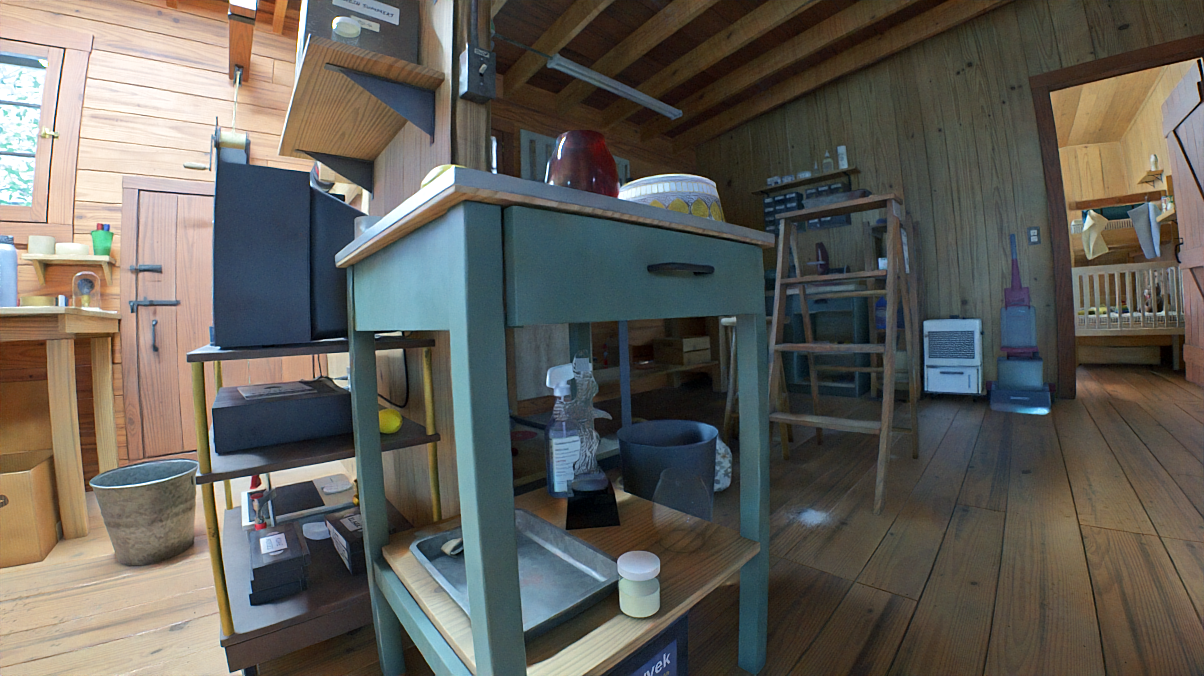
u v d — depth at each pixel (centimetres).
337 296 82.0
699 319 429.8
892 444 185.7
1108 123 367.4
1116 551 82.9
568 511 77.3
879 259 287.2
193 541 112.6
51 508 102.1
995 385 229.7
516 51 266.5
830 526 119.0
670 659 62.4
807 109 351.0
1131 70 199.1
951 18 238.3
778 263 172.7
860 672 65.2
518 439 141.4
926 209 288.2
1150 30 186.0
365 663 72.4
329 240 81.2
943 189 279.2
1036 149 236.2
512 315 38.4
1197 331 213.2
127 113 156.6
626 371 131.7
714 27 261.6
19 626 67.4
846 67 291.0
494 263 38.2
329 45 76.4
